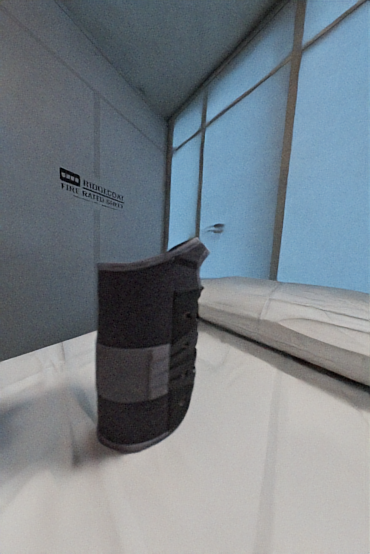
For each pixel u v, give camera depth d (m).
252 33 0.770
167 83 1.008
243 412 0.128
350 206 0.549
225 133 0.898
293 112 0.659
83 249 0.845
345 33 0.546
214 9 0.710
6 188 0.604
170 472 0.090
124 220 1.029
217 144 0.939
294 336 0.182
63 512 0.074
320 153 0.602
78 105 0.766
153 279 0.092
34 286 0.698
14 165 0.615
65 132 0.735
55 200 0.729
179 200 1.202
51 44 0.668
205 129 1.000
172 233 1.274
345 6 0.544
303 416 0.126
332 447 0.105
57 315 0.778
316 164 0.611
